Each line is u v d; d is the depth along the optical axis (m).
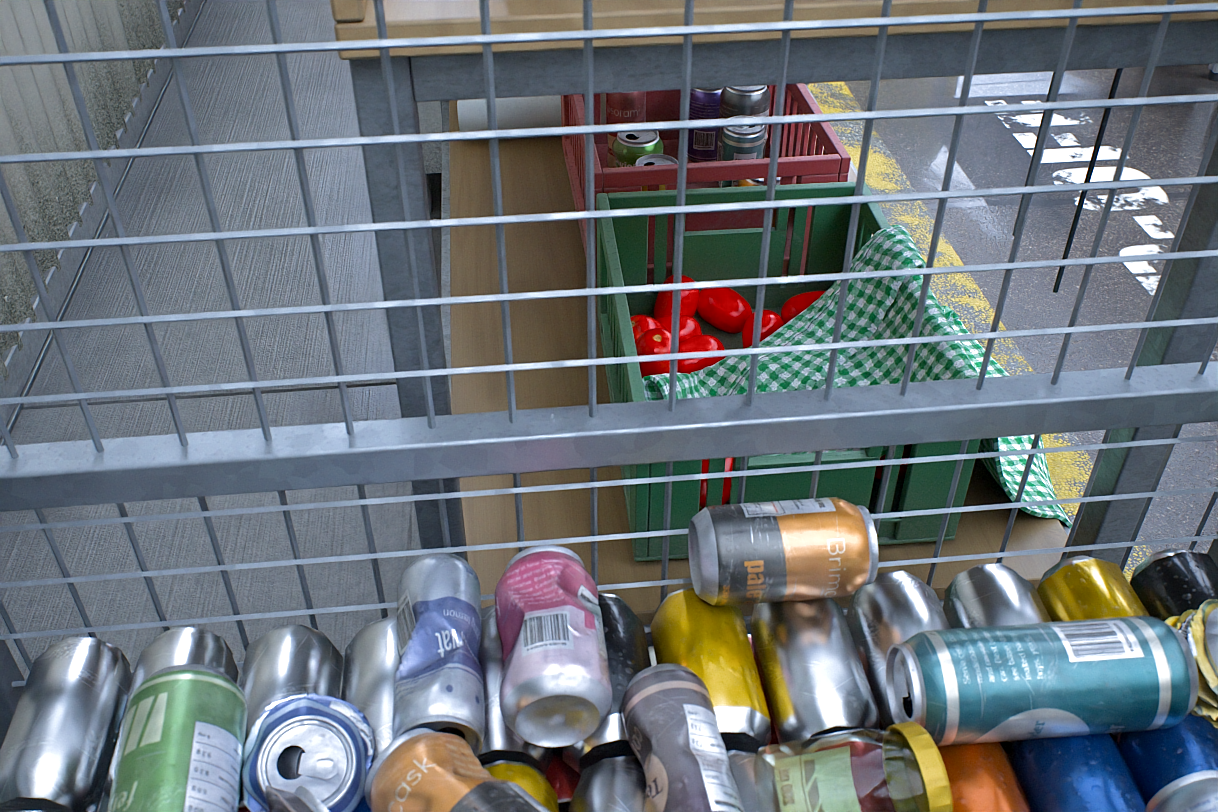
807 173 1.328
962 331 1.338
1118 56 0.724
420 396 0.831
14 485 0.686
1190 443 1.674
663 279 1.324
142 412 1.740
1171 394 0.740
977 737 0.656
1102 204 2.220
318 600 1.448
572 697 0.660
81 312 1.948
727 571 0.725
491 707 0.696
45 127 1.947
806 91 1.463
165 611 1.435
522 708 0.650
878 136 2.450
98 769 0.693
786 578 0.731
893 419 0.728
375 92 0.685
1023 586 0.775
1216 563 0.876
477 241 1.509
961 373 0.998
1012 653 0.657
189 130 0.576
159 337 1.891
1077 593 0.772
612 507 1.119
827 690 0.704
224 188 2.285
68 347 1.870
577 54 0.686
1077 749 0.673
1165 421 0.754
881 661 0.738
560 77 0.694
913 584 0.772
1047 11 0.581
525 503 1.124
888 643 0.743
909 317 1.090
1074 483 1.608
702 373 1.173
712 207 0.631
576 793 0.667
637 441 0.717
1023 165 2.346
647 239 1.289
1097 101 0.616
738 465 0.990
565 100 1.613
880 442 0.739
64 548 1.520
